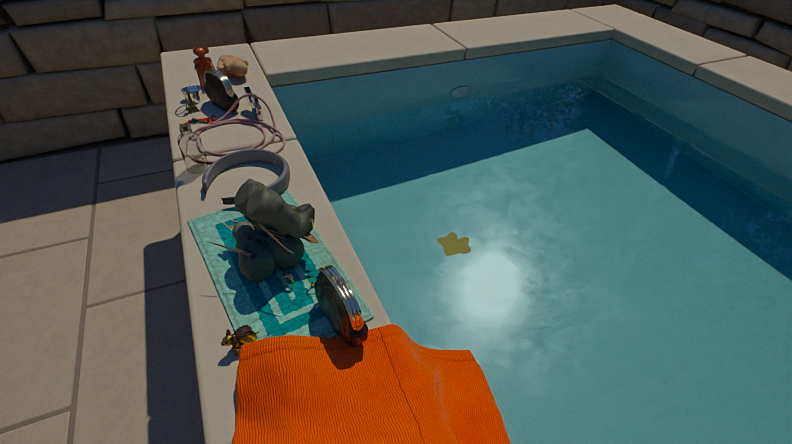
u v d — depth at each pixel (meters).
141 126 1.805
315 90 1.245
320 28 1.857
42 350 1.098
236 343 0.528
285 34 1.814
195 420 0.985
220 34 1.710
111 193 1.569
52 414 0.983
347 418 0.484
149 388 1.037
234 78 1.129
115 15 1.530
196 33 1.673
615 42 1.587
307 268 0.647
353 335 0.519
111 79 1.652
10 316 1.168
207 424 0.477
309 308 0.593
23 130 1.639
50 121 1.660
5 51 1.473
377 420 0.477
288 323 0.573
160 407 1.004
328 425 0.476
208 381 0.513
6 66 1.500
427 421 0.474
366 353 0.544
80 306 1.202
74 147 1.796
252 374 0.489
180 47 1.681
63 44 1.523
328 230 0.715
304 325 0.572
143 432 0.962
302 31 1.835
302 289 0.617
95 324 1.162
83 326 1.156
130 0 1.526
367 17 1.905
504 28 1.522
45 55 1.522
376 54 1.293
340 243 0.694
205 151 0.865
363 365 0.531
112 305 1.209
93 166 1.685
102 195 1.559
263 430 0.467
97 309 1.197
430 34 1.443
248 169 0.833
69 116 1.681
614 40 1.594
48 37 1.493
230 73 1.127
